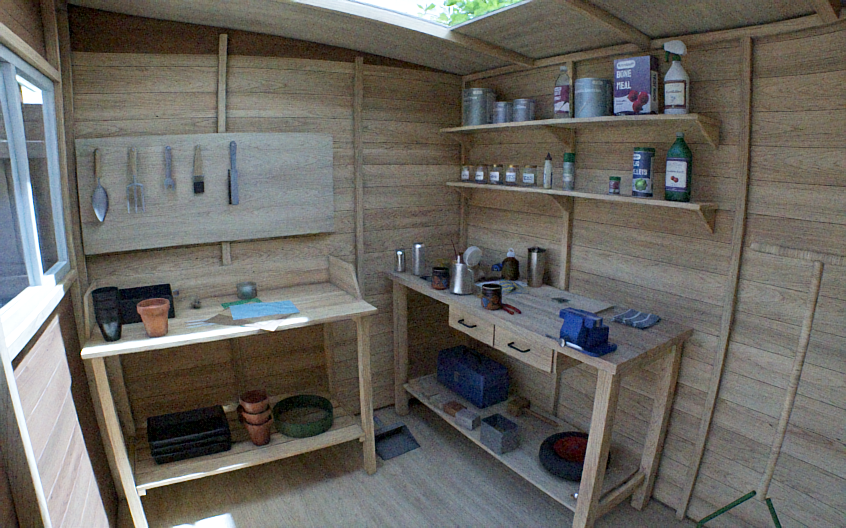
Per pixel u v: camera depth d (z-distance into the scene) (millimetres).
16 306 937
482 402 2378
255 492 1919
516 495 1977
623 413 2001
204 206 1989
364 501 1928
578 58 1983
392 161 2560
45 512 863
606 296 2049
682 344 1672
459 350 2695
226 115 2020
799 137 1266
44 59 1218
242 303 1980
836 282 1212
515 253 2542
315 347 2476
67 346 1374
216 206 2021
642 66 1569
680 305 1730
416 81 2557
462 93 2731
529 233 2435
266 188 2144
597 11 1457
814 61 1196
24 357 957
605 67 1906
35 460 931
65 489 1091
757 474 1448
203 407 1952
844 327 1199
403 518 1826
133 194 1793
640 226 1863
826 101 1184
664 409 1694
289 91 2171
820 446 1267
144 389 1973
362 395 2048
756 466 1452
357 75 2320
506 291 2156
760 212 1415
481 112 2353
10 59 1012
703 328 1646
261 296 2113
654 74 1563
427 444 2410
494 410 2370
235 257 2160
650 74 1548
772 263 1392
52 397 1118
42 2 1327
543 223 2343
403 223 2665
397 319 2588
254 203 2123
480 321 1968
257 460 1792
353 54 2322
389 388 2793
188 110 1914
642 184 1668
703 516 1638
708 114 1538
